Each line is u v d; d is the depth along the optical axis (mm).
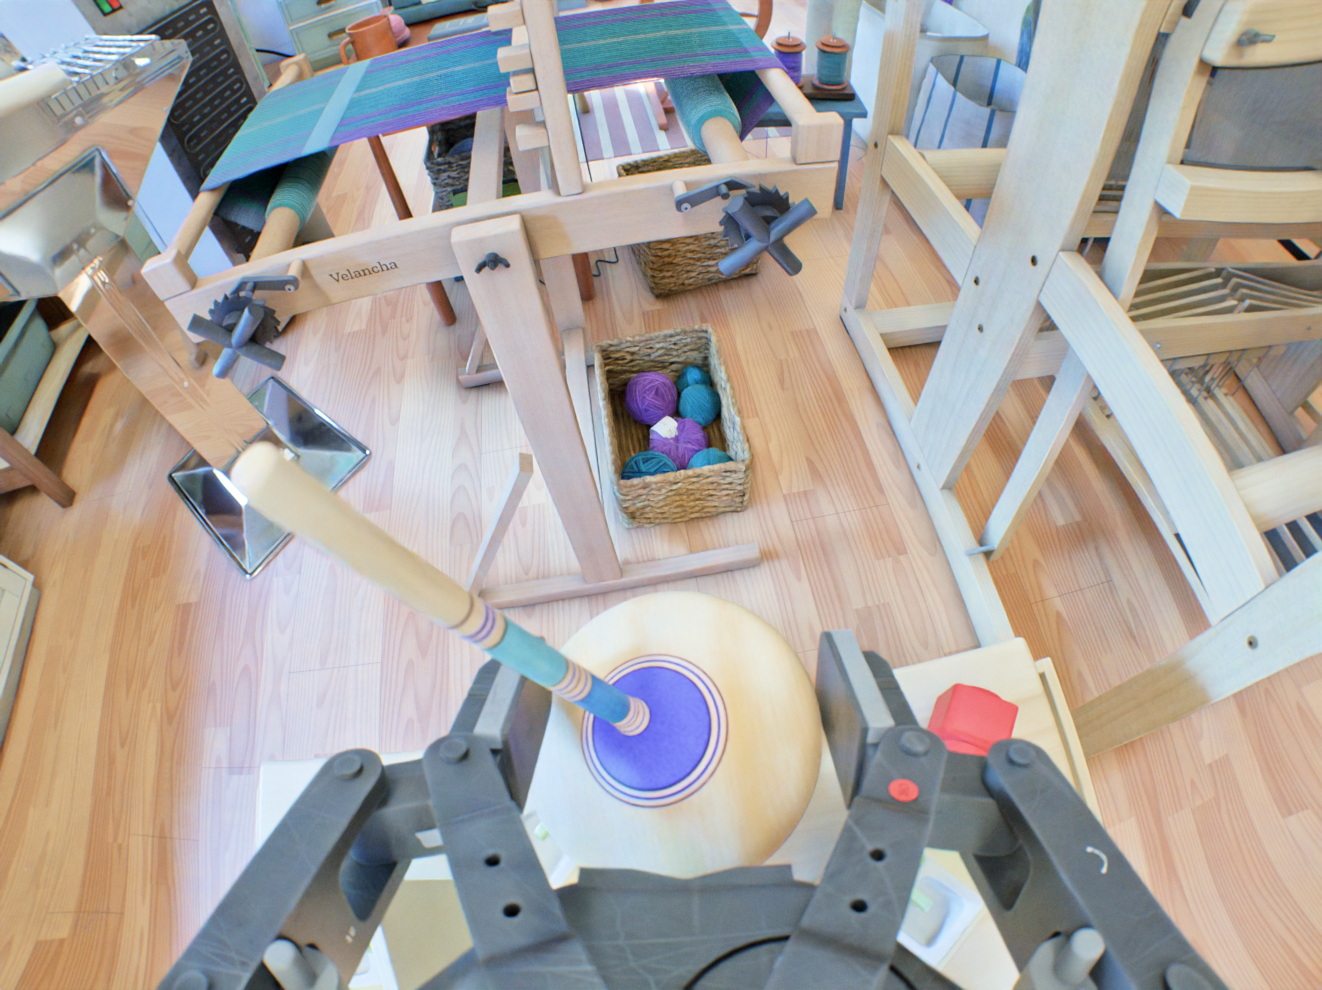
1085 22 453
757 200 488
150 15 886
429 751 105
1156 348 810
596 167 1848
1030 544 1076
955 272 871
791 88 515
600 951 70
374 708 1011
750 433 1258
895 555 1091
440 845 103
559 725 149
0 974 748
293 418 1366
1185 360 899
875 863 74
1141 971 53
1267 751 792
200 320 455
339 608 1117
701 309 1461
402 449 1308
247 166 540
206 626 1111
